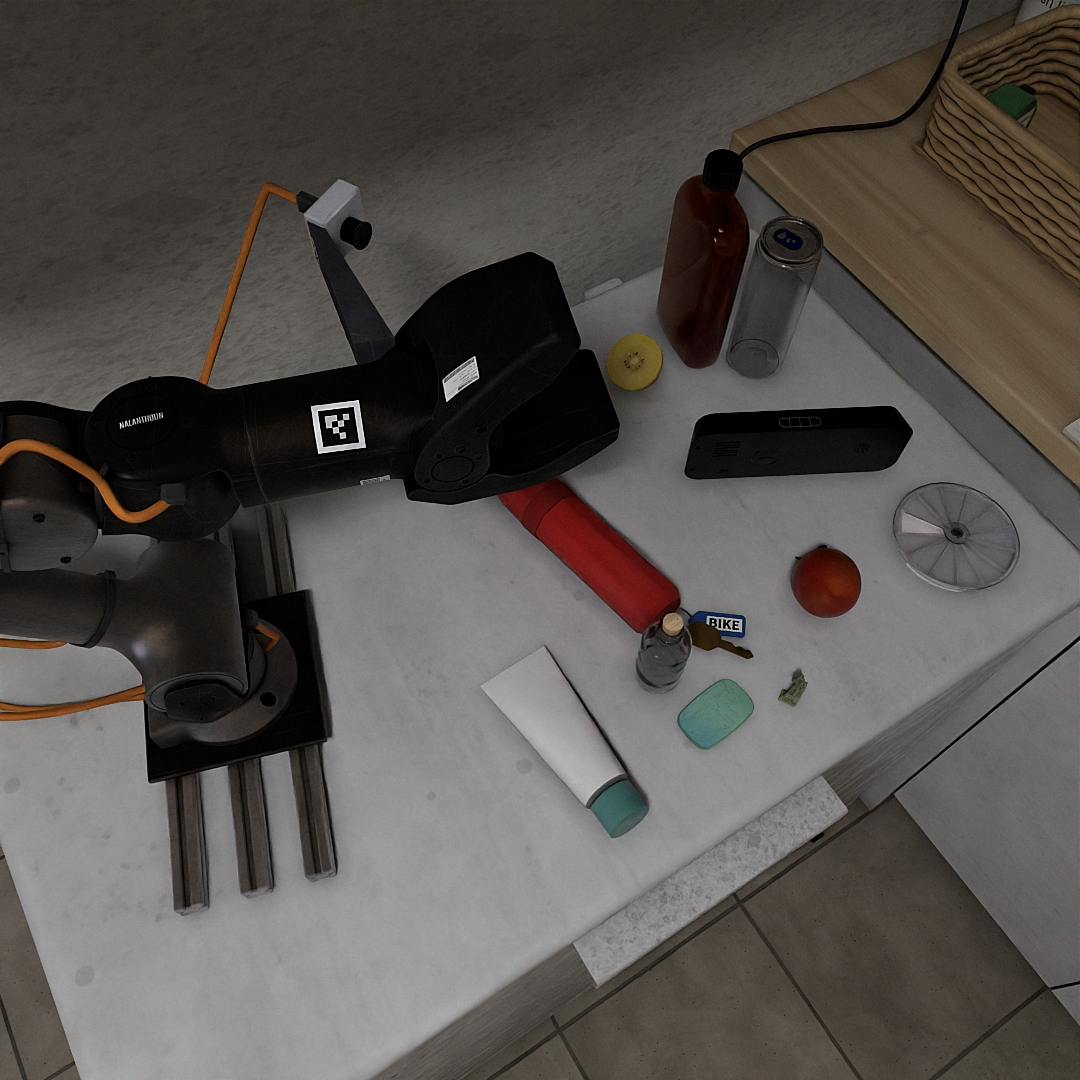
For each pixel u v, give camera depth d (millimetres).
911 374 1043
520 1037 1395
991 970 1498
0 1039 1426
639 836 749
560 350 484
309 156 812
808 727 795
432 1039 697
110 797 755
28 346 805
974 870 1410
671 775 773
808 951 1505
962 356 940
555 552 839
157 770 740
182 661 638
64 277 775
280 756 774
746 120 1086
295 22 719
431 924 714
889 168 1057
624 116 977
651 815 757
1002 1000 1478
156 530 531
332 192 576
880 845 1587
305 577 853
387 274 963
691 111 1025
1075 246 948
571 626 835
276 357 967
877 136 1082
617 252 1139
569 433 558
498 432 534
